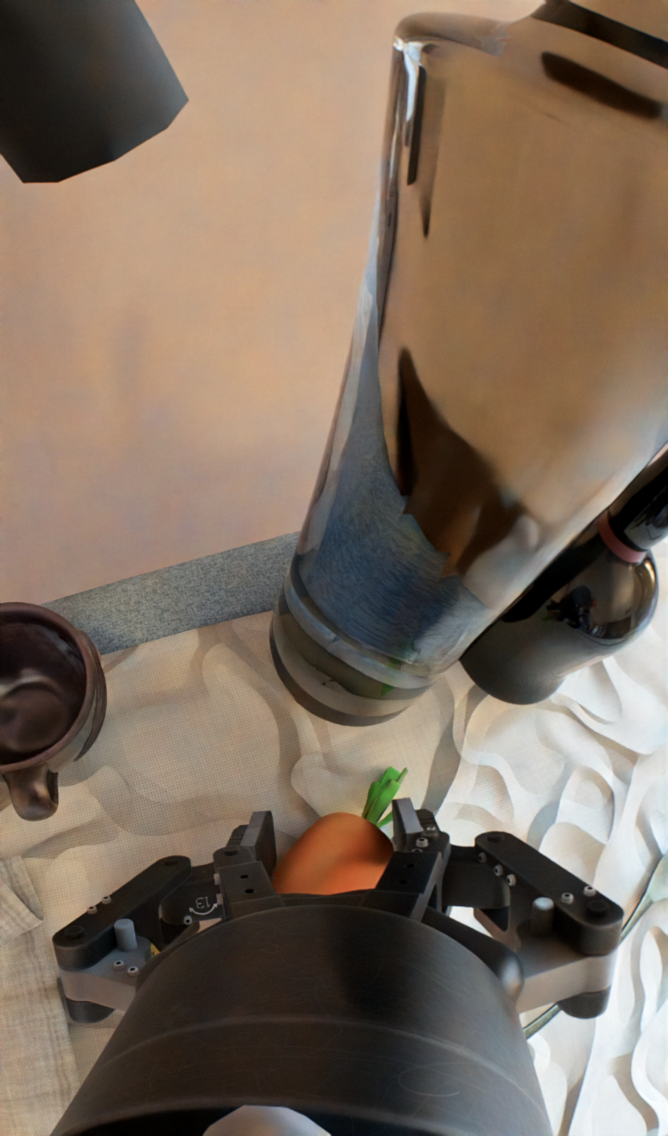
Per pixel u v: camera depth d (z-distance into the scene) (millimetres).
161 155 175
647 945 168
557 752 204
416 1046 51
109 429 326
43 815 199
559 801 198
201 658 251
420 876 119
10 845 242
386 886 119
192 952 87
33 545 419
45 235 205
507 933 117
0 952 227
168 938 167
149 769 241
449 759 215
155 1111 53
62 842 238
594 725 203
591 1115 150
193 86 147
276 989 65
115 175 182
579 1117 152
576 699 209
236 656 248
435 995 60
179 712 245
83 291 235
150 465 363
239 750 236
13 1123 194
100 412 312
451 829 207
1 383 278
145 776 240
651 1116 139
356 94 146
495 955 90
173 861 175
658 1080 145
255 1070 52
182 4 114
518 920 112
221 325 266
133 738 246
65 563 450
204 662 250
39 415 305
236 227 211
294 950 73
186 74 142
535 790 202
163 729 244
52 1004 215
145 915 155
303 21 117
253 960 74
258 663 245
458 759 214
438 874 126
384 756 222
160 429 334
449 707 222
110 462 353
